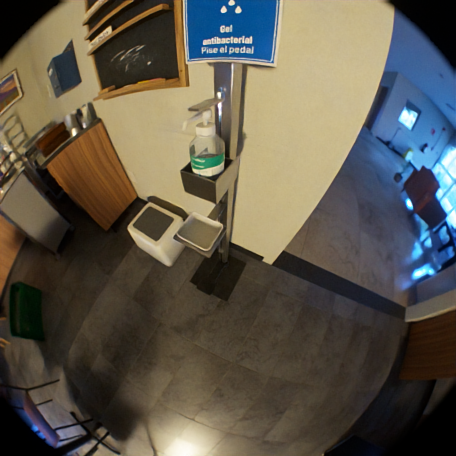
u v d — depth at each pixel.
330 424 0.336
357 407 0.360
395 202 1.529
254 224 0.809
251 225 0.830
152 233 0.928
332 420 0.358
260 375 0.686
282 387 0.623
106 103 0.532
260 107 0.352
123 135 0.707
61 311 0.765
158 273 1.037
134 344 0.758
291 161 0.444
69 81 0.332
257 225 0.803
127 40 0.213
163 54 0.271
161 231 0.937
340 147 0.321
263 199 0.641
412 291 0.828
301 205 0.560
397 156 2.785
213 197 0.321
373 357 0.604
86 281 0.949
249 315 0.905
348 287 0.964
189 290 0.985
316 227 1.255
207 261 1.083
